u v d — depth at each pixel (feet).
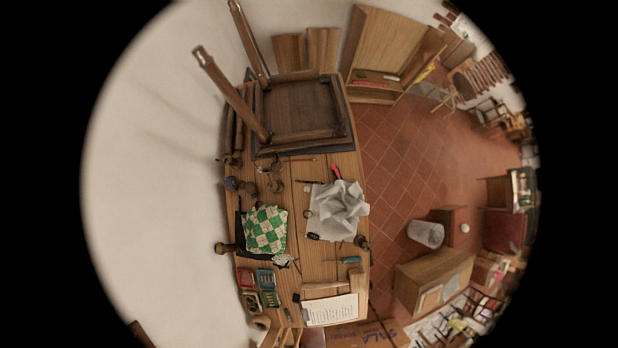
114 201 0.361
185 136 1.157
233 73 2.103
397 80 3.706
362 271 1.623
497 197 3.697
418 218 4.406
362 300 1.730
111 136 0.307
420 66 2.515
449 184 4.503
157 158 0.794
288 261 1.782
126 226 0.437
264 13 1.607
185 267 0.944
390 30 1.974
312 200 1.848
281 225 1.654
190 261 1.040
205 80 1.336
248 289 1.743
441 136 4.672
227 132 1.792
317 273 1.772
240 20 0.670
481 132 4.773
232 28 1.575
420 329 3.870
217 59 1.472
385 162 4.558
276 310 1.725
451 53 3.809
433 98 4.839
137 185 0.582
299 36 2.426
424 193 4.477
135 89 0.404
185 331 0.559
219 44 1.384
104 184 0.283
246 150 1.900
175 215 0.983
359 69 3.734
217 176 1.827
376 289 4.208
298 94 1.867
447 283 2.554
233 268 1.833
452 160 4.588
